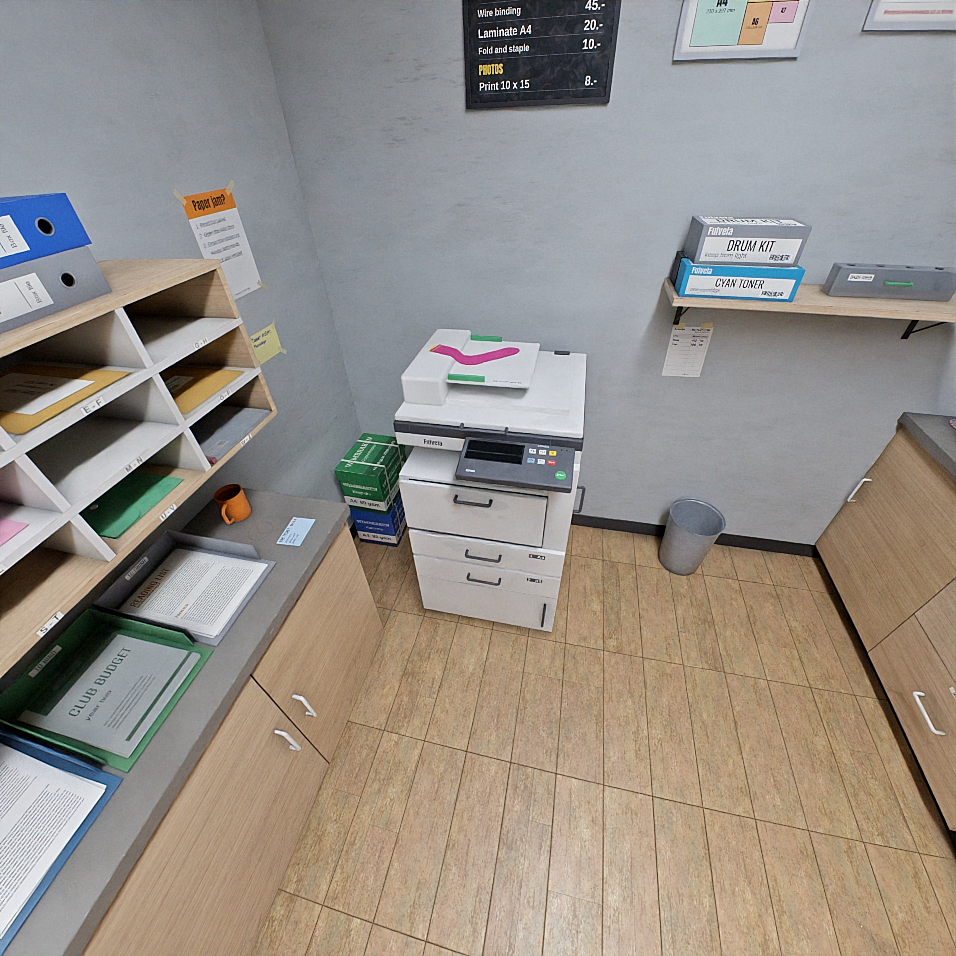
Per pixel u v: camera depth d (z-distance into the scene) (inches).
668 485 81.96
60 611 25.67
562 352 64.01
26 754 30.59
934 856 48.96
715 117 47.03
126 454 29.90
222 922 37.69
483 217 59.31
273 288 59.23
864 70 41.76
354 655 60.63
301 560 44.74
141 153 38.88
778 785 55.80
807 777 56.29
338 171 59.54
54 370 29.58
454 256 63.63
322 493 78.76
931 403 61.09
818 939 44.35
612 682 67.64
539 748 60.74
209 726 32.62
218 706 33.39
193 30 41.95
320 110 55.18
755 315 59.34
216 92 45.79
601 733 61.93
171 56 40.17
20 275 22.96
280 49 51.75
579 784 57.11
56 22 30.80
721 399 68.45
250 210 53.16
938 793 50.08
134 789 28.97
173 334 34.72
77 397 26.26
